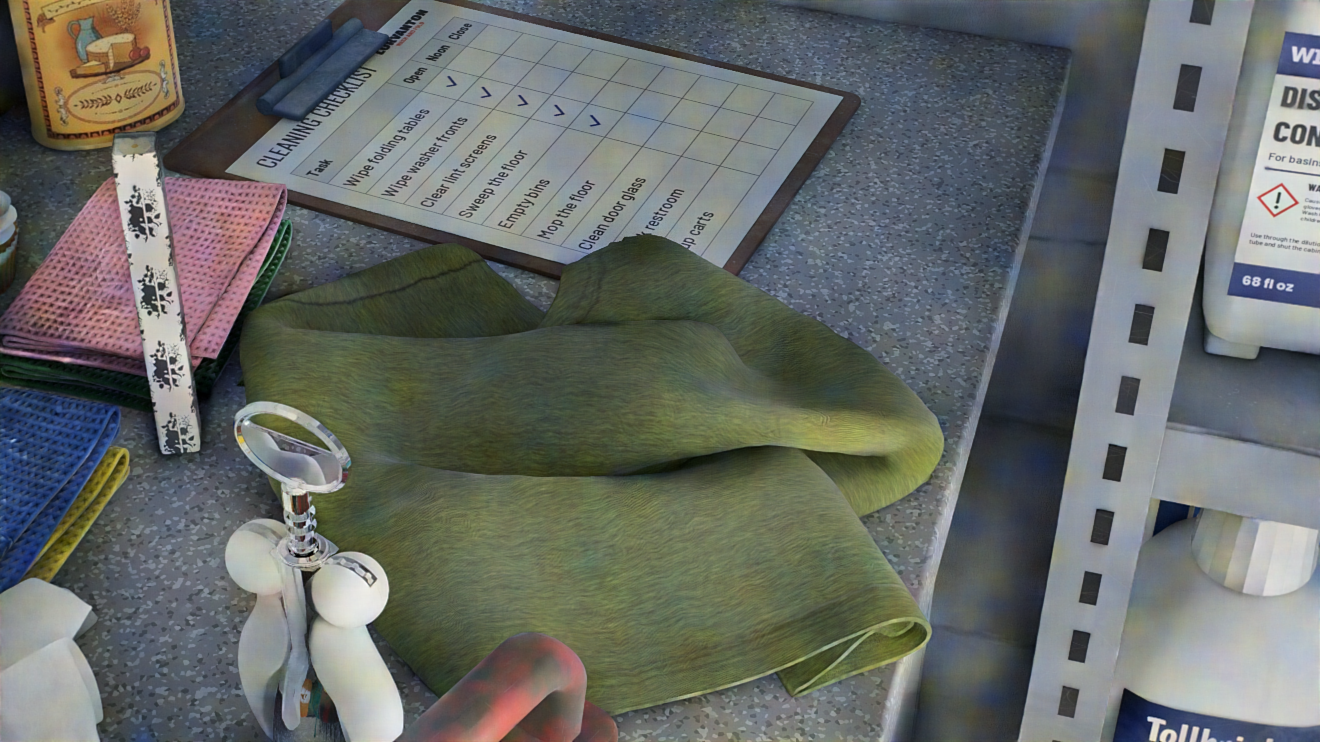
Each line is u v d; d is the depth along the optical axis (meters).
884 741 0.868
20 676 0.800
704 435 0.938
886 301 1.082
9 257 1.064
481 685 0.760
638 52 1.261
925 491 0.970
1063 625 1.016
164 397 0.961
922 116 1.219
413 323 1.045
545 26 1.285
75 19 1.130
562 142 1.184
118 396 1.009
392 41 1.266
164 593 0.911
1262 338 0.953
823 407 0.954
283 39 1.274
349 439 0.961
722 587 0.897
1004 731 1.643
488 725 0.749
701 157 1.175
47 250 1.104
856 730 0.858
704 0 1.319
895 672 0.883
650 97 1.222
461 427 0.967
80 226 1.063
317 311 1.043
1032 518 1.510
